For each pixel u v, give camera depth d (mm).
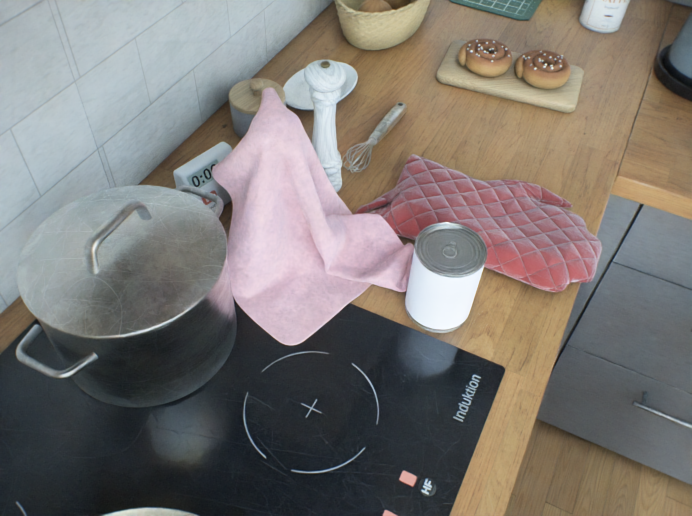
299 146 719
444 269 698
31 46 665
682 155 1010
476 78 1098
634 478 1605
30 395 695
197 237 645
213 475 646
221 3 940
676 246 1059
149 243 626
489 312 797
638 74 1154
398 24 1129
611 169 982
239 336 754
